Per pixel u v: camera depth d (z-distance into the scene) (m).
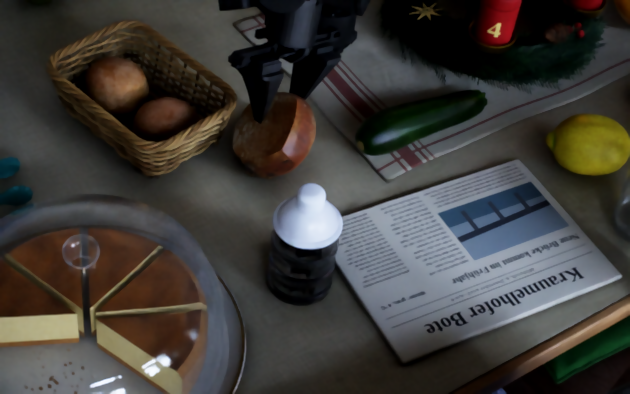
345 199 1.273
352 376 1.107
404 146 1.320
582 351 1.477
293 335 1.134
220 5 1.262
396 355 1.124
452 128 1.371
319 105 1.377
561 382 1.456
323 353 1.123
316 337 1.135
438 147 1.345
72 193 1.239
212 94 1.375
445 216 1.259
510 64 1.392
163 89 1.373
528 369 1.155
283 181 1.284
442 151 1.341
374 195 1.282
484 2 1.347
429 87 1.421
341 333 1.142
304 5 1.190
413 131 1.308
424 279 1.192
